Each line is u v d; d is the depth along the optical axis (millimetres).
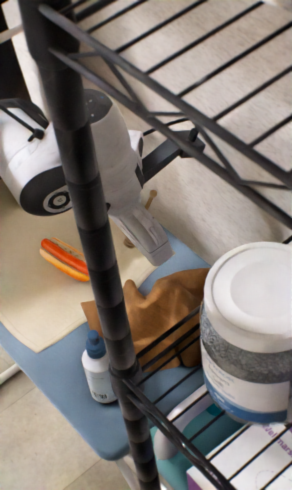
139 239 1206
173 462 1213
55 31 483
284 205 1286
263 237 1396
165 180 1573
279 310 656
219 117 397
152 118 441
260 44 429
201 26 1191
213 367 702
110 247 647
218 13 1141
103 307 702
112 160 1108
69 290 1500
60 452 2264
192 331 844
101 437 1312
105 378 1288
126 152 1122
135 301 1400
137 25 1332
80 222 620
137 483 2057
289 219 388
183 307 1351
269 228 1363
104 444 1304
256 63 1136
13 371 2417
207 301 666
